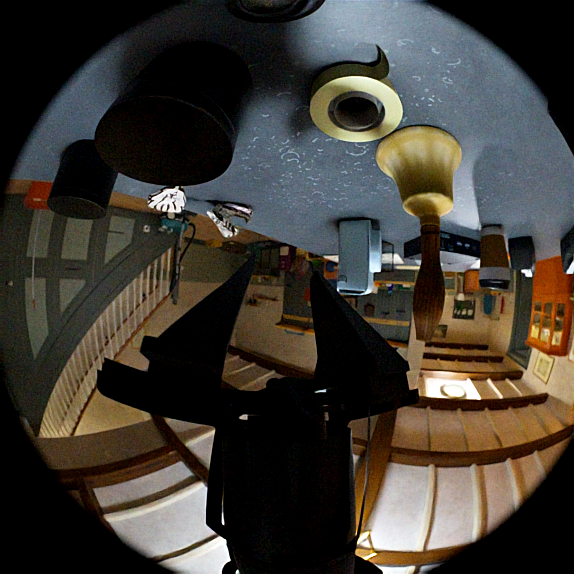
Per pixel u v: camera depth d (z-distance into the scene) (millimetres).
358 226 294
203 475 929
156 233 2108
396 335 2854
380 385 73
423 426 1787
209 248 4076
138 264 1921
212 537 351
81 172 61
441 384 2833
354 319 95
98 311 1421
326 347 107
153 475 764
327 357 105
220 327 58
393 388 75
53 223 725
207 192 220
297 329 3599
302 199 248
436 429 1643
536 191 69
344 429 65
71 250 1040
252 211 282
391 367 74
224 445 50
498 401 1476
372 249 294
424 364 3957
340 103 83
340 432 58
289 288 3975
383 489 948
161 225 1967
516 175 75
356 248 296
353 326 89
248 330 4622
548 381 881
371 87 54
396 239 402
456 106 52
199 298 3925
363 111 85
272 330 4216
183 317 55
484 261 215
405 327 2782
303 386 68
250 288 4599
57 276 879
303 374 3366
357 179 182
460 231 267
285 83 68
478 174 108
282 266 3677
